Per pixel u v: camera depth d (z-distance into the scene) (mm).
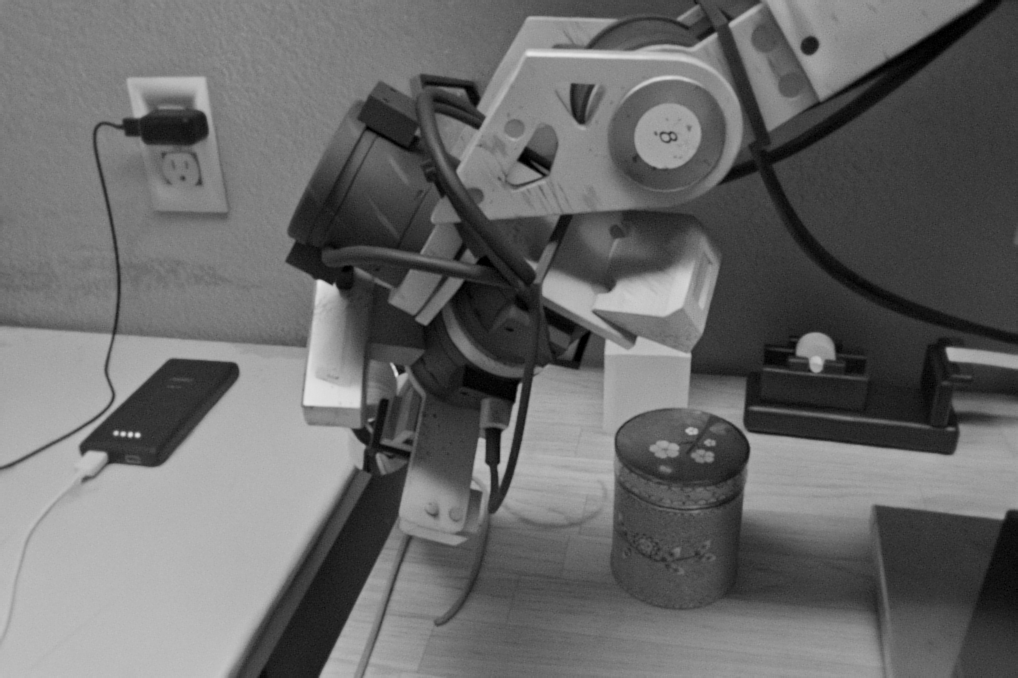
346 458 652
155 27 711
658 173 287
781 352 671
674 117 279
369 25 678
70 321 867
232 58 711
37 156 788
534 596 521
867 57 277
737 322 731
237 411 715
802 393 645
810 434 648
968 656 431
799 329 723
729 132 282
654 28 304
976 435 651
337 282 371
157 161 761
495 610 512
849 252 686
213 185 761
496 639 492
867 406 647
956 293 683
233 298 817
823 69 279
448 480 393
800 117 647
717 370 754
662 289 308
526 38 340
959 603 476
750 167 367
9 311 877
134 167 774
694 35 310
